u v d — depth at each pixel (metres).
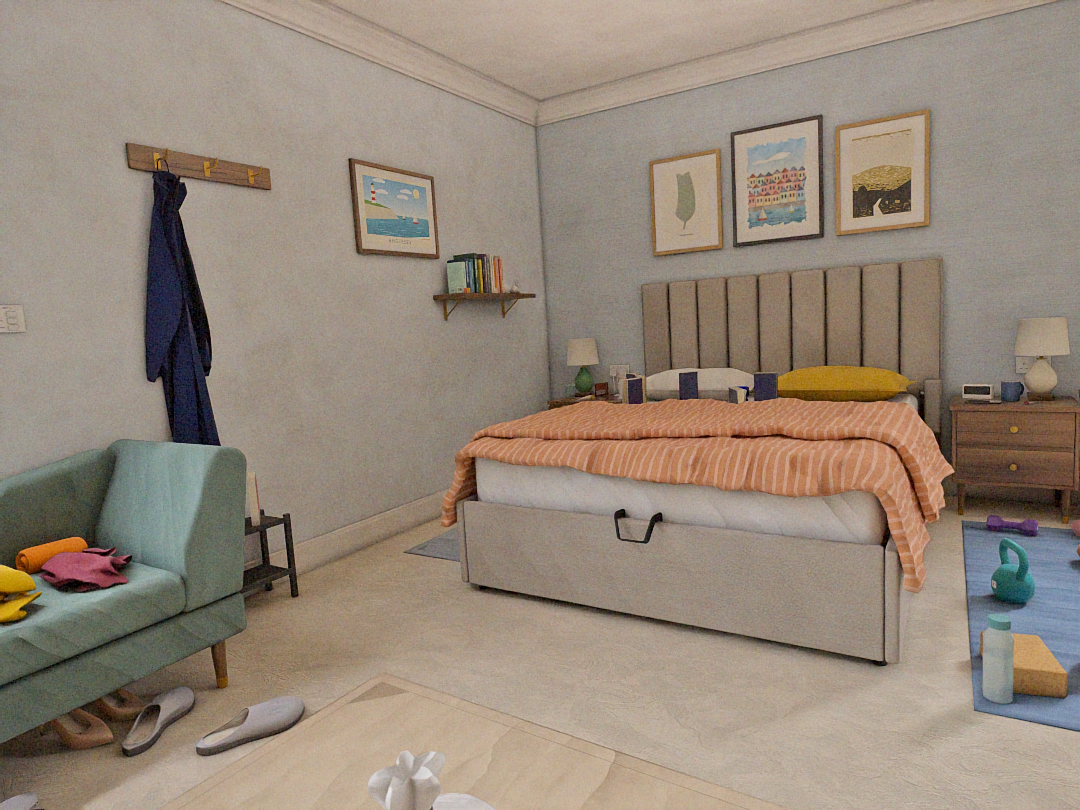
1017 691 1.844
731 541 2.173
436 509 3.936
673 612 2.314
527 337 4.769
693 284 4.243
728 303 4.145
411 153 3.750
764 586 2.136
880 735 1.714
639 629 2.376
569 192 4.754
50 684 1.686
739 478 2.143
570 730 1.813
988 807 1.450
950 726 1.732
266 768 1.717
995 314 3.553
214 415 2.778
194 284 2.624
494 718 1.876
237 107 2.851
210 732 1.855
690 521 2.297
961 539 3.068
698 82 4.174
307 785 1.643
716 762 1.649
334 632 2.499
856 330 3.787
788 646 2.193
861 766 1.603
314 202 3.194
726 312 4.170
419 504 3.812
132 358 2.501
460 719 1.881
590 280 4.757
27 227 2.216
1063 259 3.376
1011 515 3.359
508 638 2.367
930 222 3.651
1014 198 3.447
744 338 4.115
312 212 3.185
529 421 2.966
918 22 3.539
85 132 2.359
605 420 2.872
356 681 2.137
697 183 4.261
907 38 3.597
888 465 2.006
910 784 1.533
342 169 3.336
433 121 3.902
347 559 3.302
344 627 2.536
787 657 2.124
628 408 3.244
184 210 2.662
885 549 1.951
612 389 4.778
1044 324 3.242
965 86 3.493
